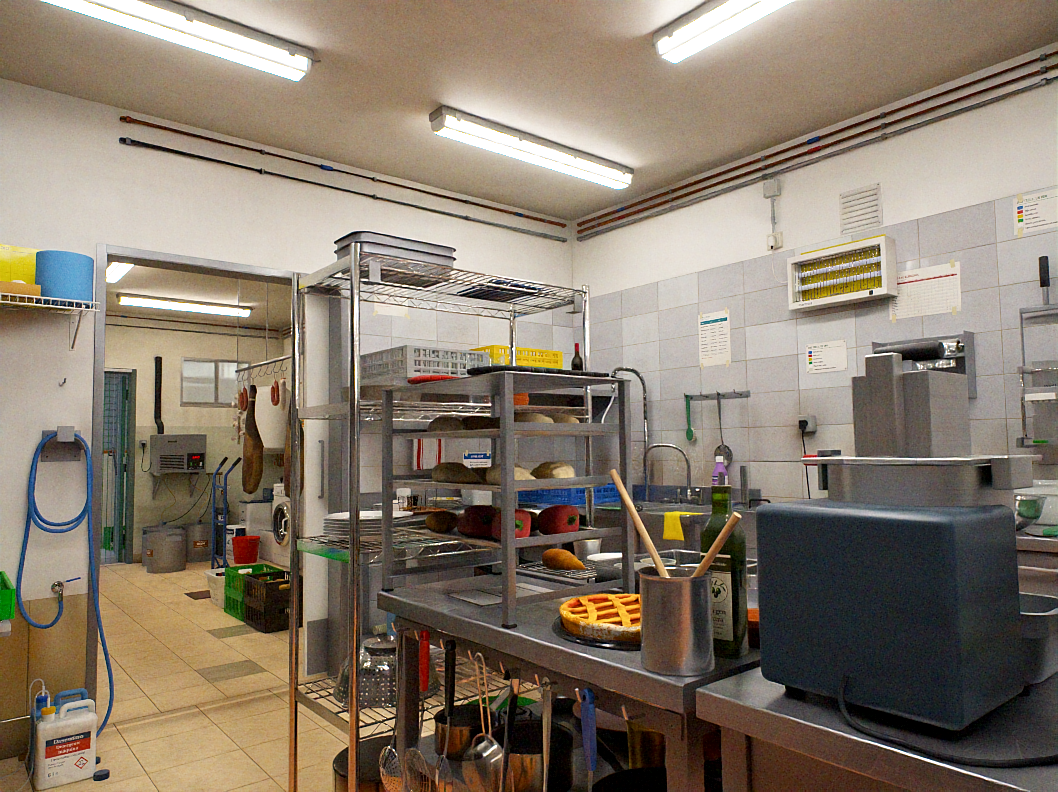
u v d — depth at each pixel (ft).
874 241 10.757
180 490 27.229
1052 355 9.281
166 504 26.902
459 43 9.174
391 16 8.585
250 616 16.405
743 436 12.783
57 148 10.251
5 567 9.603
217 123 11.320
